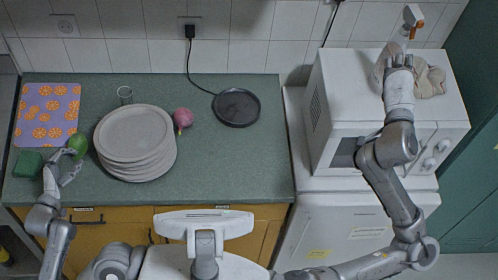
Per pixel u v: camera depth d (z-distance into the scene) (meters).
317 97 1.468
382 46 1.596
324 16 1.471
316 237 1.773
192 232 0.826
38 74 1.626
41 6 1.388
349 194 1.557
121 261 1.037
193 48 1.563
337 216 1.615
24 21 1.433
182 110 1.502
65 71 1.629
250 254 1.953
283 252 1.896
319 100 1.446
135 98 1.606
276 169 1.515
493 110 1.355
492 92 1.352
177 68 1.642
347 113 1.343
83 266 1.984
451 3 1.450
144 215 1.568
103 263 1.032
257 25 1.490
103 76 1.639
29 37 1.489
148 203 1.457
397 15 1.481
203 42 1.542
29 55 1.556
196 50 1.572
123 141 1.401
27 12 1.405
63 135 1.521
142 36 1.507
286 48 1.583
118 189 1.449
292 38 1.545
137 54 1.575
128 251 1.080
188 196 1.453
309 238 1.778
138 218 1.587
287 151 1.548
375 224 1.691
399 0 1.431
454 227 2.070
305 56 1.620
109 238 1.736
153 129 1.416
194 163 1.506
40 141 1.506
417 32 1.548
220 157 1.522
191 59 1.607
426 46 1.605
